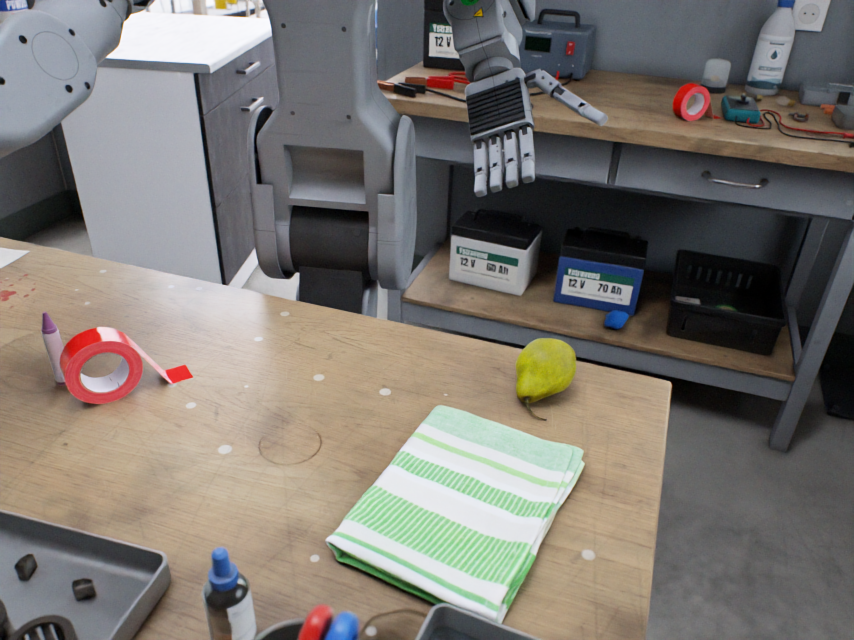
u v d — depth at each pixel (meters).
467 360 0.907
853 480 1.908
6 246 1.135
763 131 1.658
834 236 2.180
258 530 0.659
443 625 0.551
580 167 1.787
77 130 2.212
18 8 2.543
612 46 2.123
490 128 0.888
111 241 2.409
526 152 0.859
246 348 0.913
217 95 2.244
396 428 0.789
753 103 1.751
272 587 0.607
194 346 0.912
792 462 1.961
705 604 1.559
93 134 2.214
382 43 2.350
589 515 0.689
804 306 2.316
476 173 0.881
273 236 1.021
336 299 1.073
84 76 0.694
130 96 2.139
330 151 0.972
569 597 0.608
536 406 0.831
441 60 2.081
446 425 0.775
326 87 0.896
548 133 1.771
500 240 2.129
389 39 2.336
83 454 0.737
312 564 0.629
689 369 1.977
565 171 1.805
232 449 0.751
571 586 0.618
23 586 0.596
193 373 0.863
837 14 1.902
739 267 2.202
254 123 0.963
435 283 2.249
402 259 1.022
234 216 2.486
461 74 2.042
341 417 0.802
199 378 0.855
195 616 0.581
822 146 1.573
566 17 2.126
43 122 0.651
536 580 0.622
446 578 0.594
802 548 1.702
